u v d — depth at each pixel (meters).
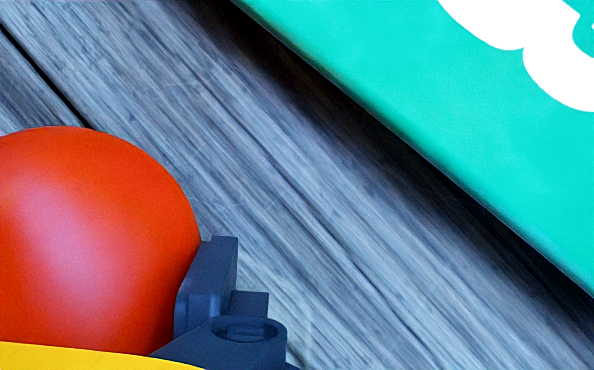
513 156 0.117
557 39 0.111
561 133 0.114
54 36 0.159
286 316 0.156
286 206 0.150
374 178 0.143
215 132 0.152
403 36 0.118
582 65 0.111
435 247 0.142
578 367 0.138
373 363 0.152
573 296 0.136
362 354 0.152
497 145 0.118
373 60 0.121
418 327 0.147
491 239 0.138
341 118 0.142
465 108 0.118
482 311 0.142
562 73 0.112
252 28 0.144
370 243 0.146
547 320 0.138
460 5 0.114
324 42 0.123
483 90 0.116
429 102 0.120
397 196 0.142
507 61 0.114
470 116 0.118
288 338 0.157
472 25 0.115
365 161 0.143
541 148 0.116
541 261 0.136
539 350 0.140
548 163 0.116
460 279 0.142
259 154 0.150
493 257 0.139
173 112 0.154
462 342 0.145
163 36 0.150
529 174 0.117
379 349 0.151
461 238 0.140
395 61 0.120
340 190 0.146
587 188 0.115
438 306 0.145
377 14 0.119
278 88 0.145
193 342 0.087
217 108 0.150
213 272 0.109
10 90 0.166
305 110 0.144
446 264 0.142
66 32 0.158
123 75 0.155
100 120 0.160
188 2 0.147
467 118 0.118
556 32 0.111
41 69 0.163
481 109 0.117
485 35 0.114
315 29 0.123
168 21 0.149
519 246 0.137
